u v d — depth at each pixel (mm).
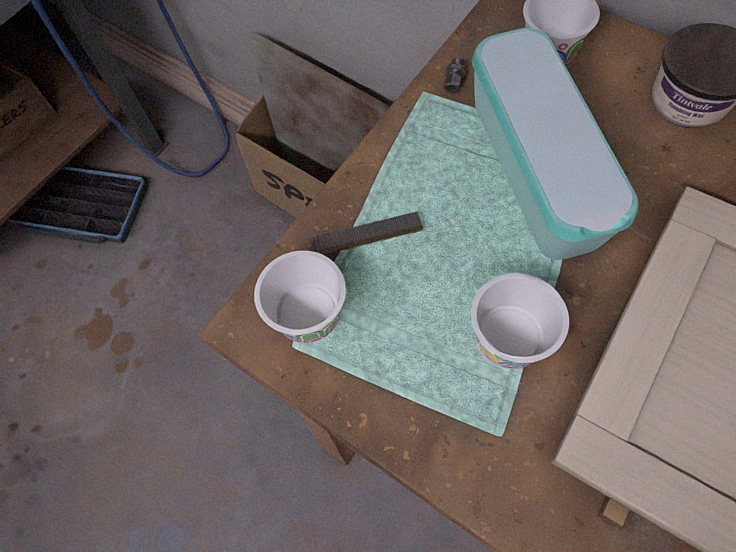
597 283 678
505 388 629
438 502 589
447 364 643
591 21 782
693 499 543
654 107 778
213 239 1717
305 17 1297
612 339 611
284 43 1423
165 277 1673
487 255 697
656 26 842
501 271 687
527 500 586
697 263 641
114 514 1413
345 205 742
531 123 649
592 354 644
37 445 1493
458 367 641
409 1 1080
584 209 600
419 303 675
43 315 1644
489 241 704
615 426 574
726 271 642
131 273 1685
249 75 1648
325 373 651
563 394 627
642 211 714
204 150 1855
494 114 693
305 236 726
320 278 676
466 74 821
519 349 643
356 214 735
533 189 624
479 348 649
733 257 648
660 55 815
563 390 629
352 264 701
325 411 634
